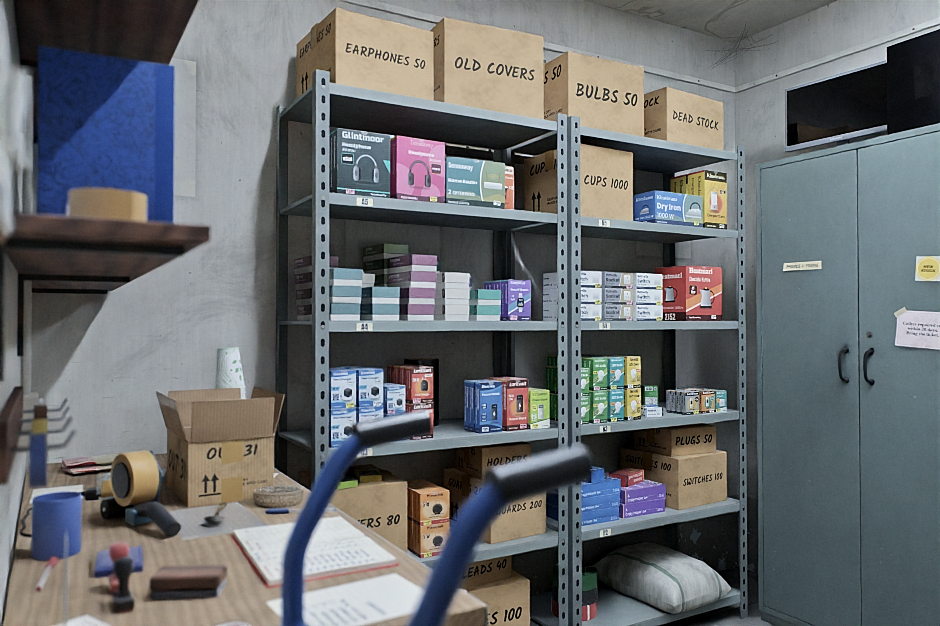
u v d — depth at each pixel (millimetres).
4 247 802
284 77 2461
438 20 2748
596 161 2641
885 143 2494
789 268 2811
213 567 1093
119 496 1439
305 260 2333
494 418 2398
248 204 2394
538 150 2871
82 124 1105
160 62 1430
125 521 1471
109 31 1278
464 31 2383
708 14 3274
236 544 1318
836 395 2642
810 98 2973
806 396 2747
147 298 2235
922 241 2385
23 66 1411
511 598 2448
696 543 3421
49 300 2104
